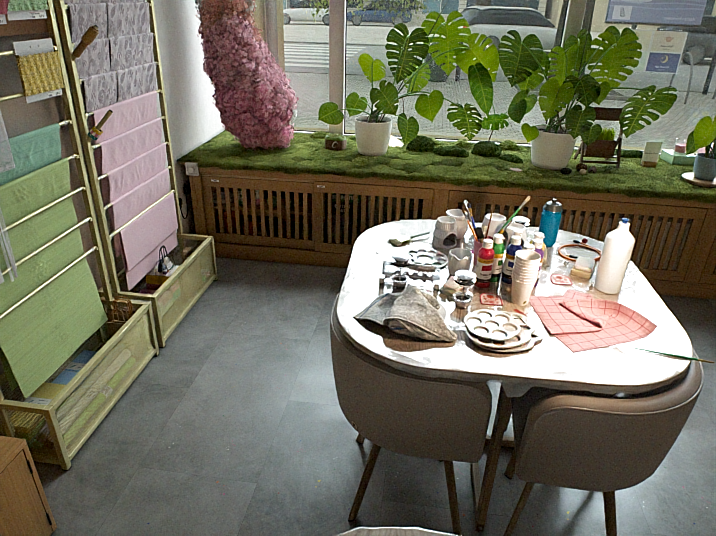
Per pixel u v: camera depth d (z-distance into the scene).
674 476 2.033
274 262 3.587
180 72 3.325
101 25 2.286
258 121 3.386
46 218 2.064
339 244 3.464
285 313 3.019
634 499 1.935
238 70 3.271
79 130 2.404
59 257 2.161
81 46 2.078
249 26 3.319
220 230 3.568
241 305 3.085
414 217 3.312
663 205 3.064
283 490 1.940
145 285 3.041
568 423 1.347
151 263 2.923
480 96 3.400
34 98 1.919
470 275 1.606
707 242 3.121
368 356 1.482
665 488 1.981
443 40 3.414
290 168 3.267
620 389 1.350
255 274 3.428
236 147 3.679
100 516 1.819
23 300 1.959
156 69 2.790
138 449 2.094
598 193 3.084
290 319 2.965
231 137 3.906
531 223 3.336
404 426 1.503
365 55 3.341
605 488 1.457
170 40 3.161
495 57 3.300
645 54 3.538
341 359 1.565
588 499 1.932
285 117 3.472
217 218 3.894
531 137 3.336
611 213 3.307
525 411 1.667
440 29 3.373
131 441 2.131
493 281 1.817
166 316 2.960
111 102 2.424
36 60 1.885
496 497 1.933
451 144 3.860
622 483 1.450
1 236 1.819
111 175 2.446
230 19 3.197
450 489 1.744
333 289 3.279
